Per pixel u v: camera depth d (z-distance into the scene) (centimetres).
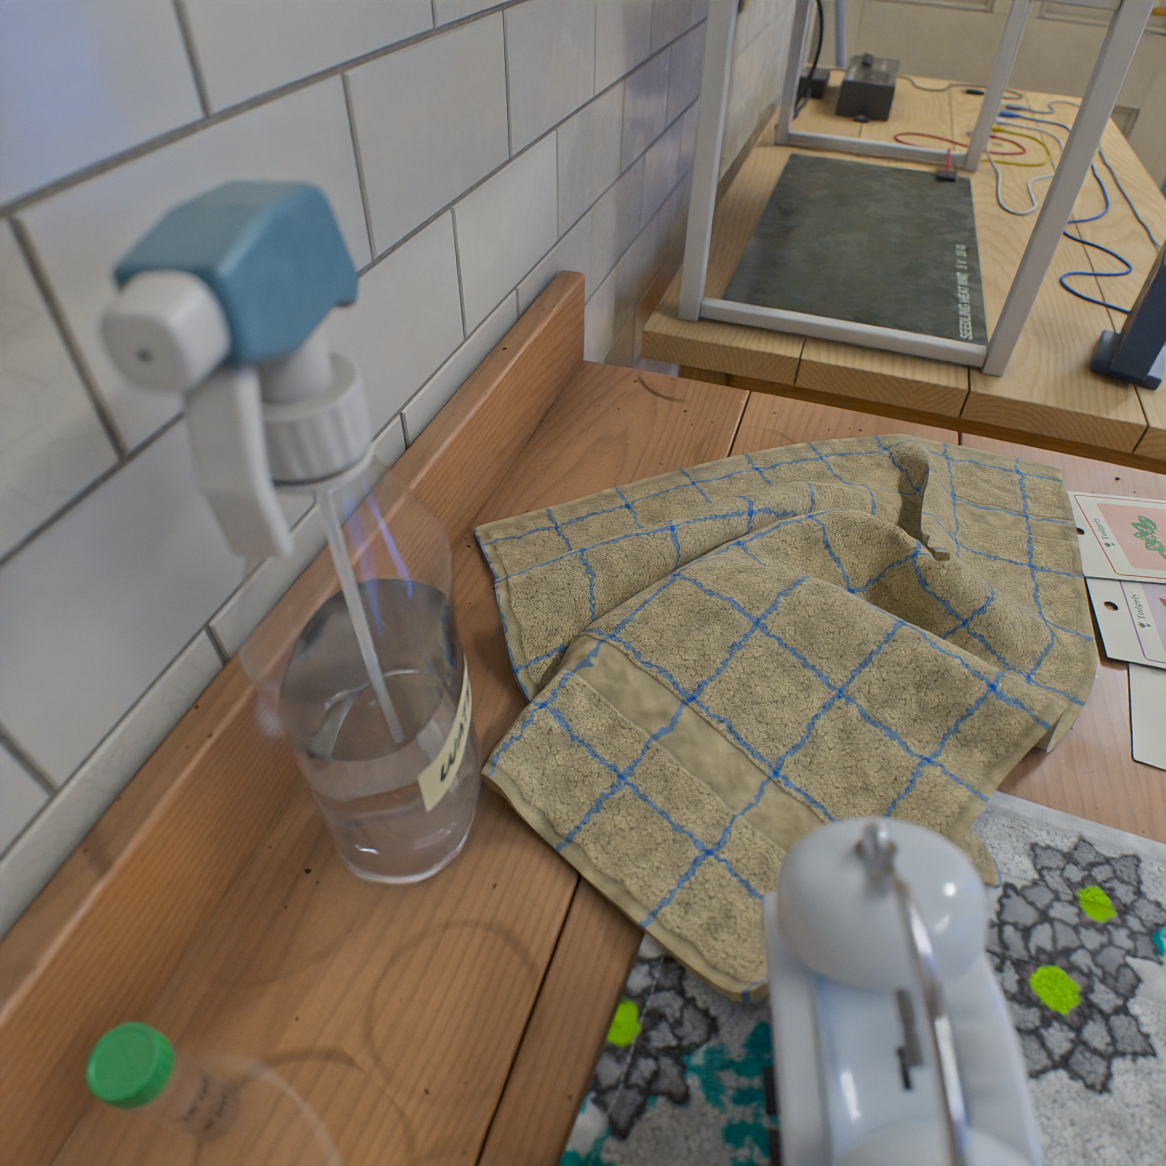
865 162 102.7
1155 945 28.4
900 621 34.9
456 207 38.8
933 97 131.1
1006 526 45.7
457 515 43.3
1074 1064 25.5
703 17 77.8
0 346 18.3
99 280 20.6
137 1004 26.0
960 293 73.3
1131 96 164.0
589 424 53.4
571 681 34.0
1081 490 49.0
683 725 33.1
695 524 39.5
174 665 27.3
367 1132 24.5
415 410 40.0
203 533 27.1
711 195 60.6
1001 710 32.5
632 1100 24.9
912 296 72.5
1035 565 43.3
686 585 36.5
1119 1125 24.2
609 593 38.1
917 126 116.9
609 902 30.1
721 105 55.9
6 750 21.4
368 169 31.0
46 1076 22.4
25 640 21.0
